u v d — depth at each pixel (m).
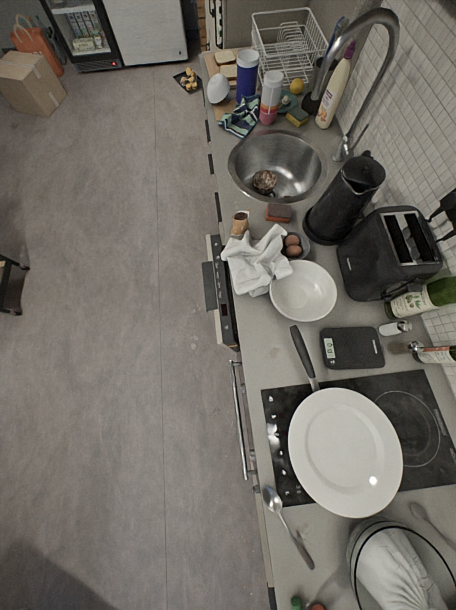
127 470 1.283
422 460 0.513
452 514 0.484
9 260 1.569
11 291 1.673
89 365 1.482
